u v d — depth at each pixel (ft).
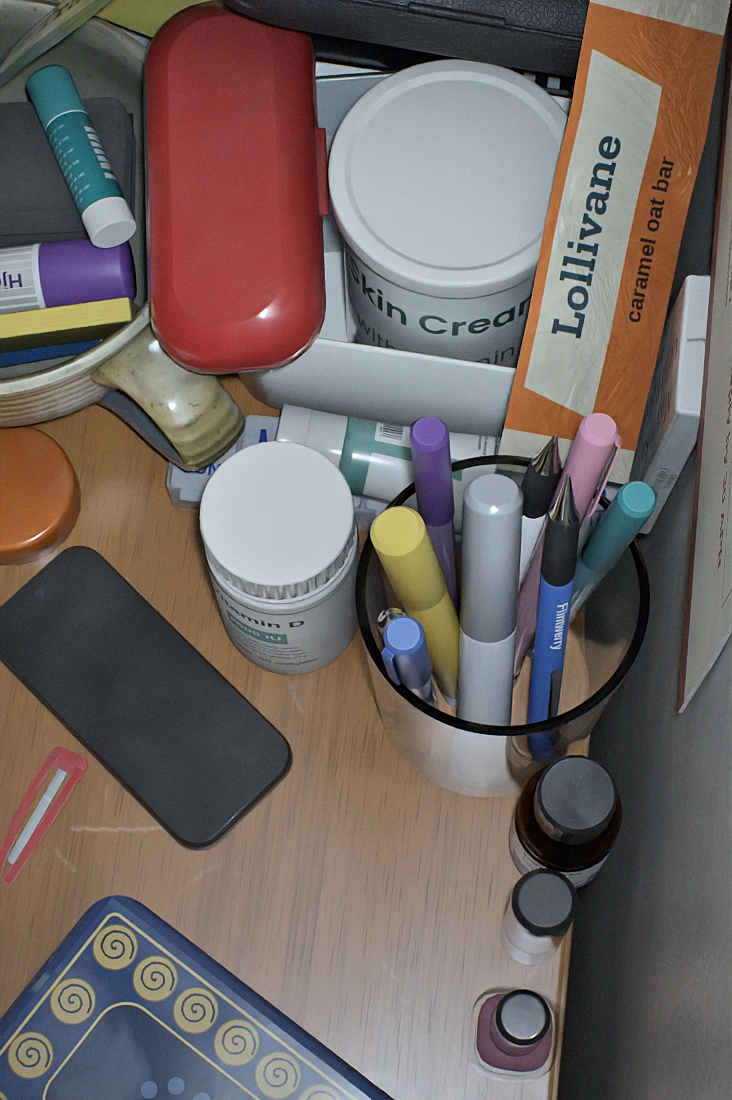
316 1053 2.045
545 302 2.024
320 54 2.285
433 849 2.249
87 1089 2.037
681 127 2.032
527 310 2.171
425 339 2.181
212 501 2.032
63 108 2.272
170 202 2.125
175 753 2.252
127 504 2.388
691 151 2.040
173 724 2.263
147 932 2.087
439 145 2.081
